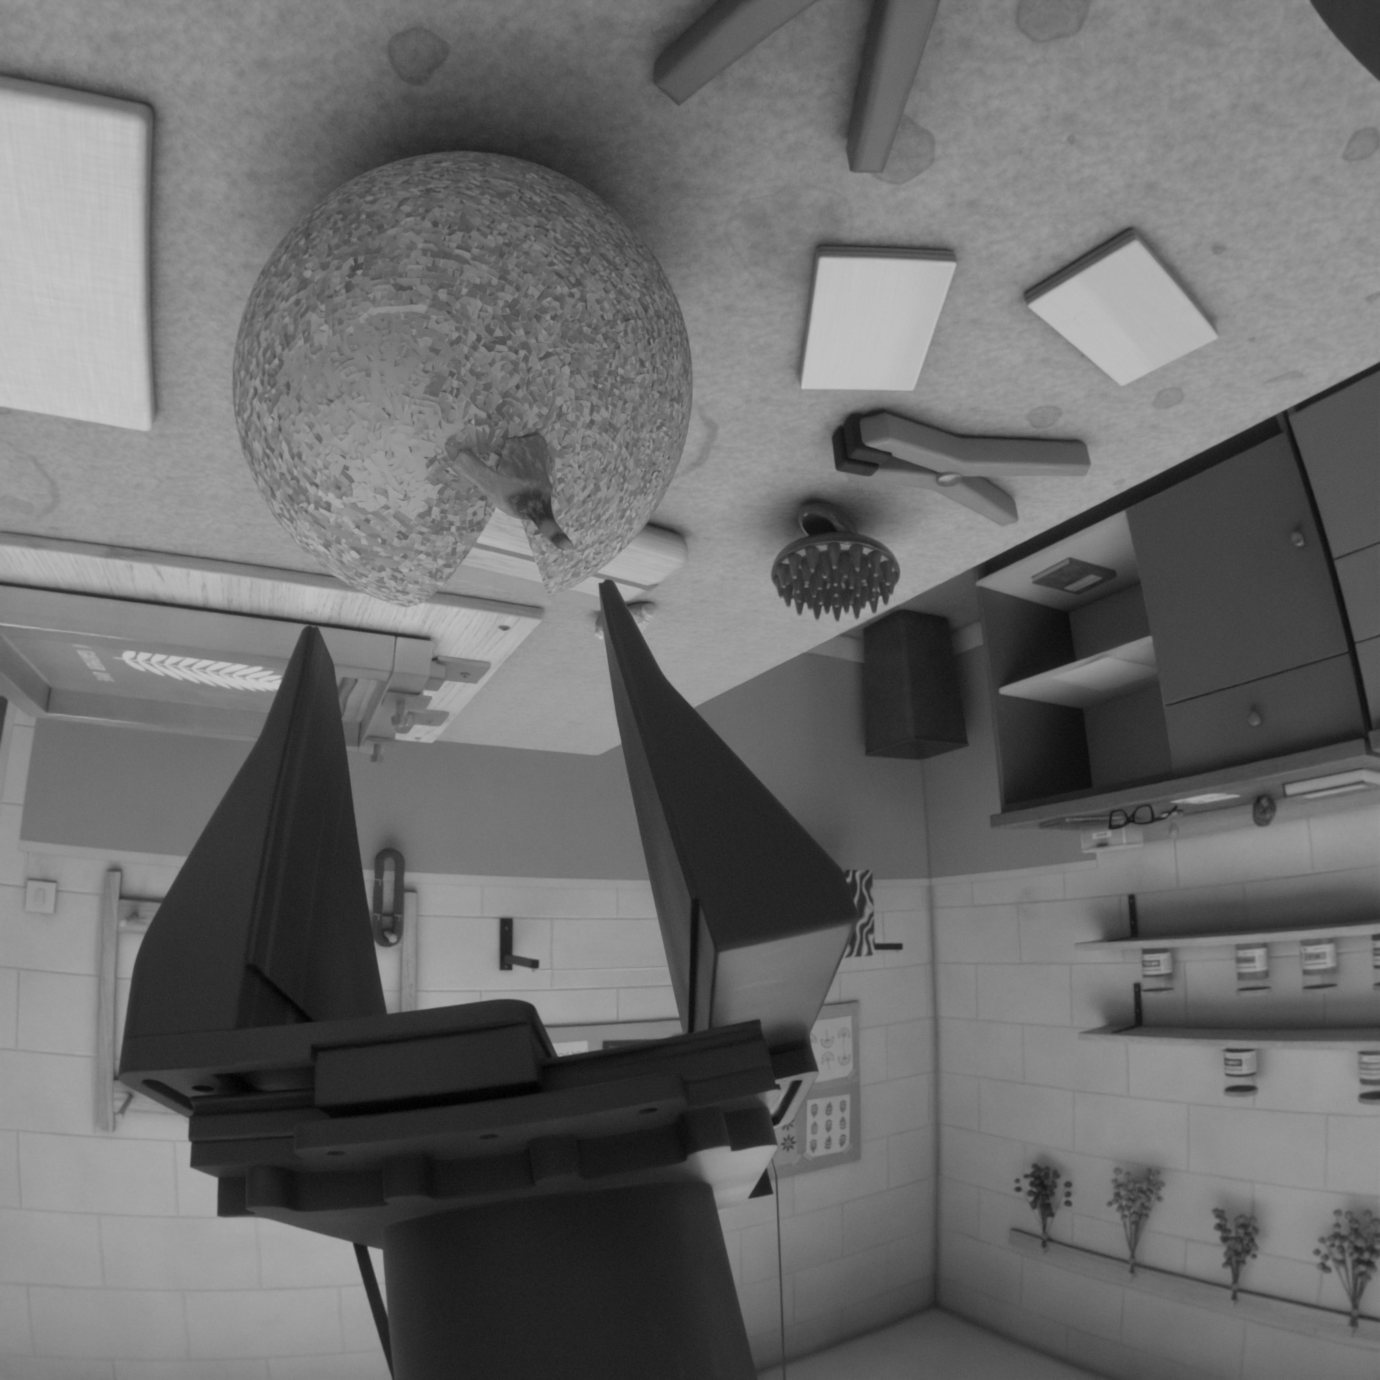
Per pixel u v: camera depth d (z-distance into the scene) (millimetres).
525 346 168
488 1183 94
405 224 164
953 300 301
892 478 407
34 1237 1494
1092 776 2526
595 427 184
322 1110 88
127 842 1906
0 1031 1610
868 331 312
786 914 105
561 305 172
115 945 1808
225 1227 1753
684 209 259
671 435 211
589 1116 88
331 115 207
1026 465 391
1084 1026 2416
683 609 640
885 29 171
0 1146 1524
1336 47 160
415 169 176
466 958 2286
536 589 551
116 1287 1558
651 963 2555
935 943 3114
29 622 497
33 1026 1659
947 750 3047
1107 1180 2198
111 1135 1683
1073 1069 2419
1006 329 316
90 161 192
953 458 389
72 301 251
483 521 185
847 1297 2551
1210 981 2040
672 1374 86
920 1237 2761
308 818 128
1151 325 293
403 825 2297
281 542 500
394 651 636
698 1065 98
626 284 186
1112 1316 2031
